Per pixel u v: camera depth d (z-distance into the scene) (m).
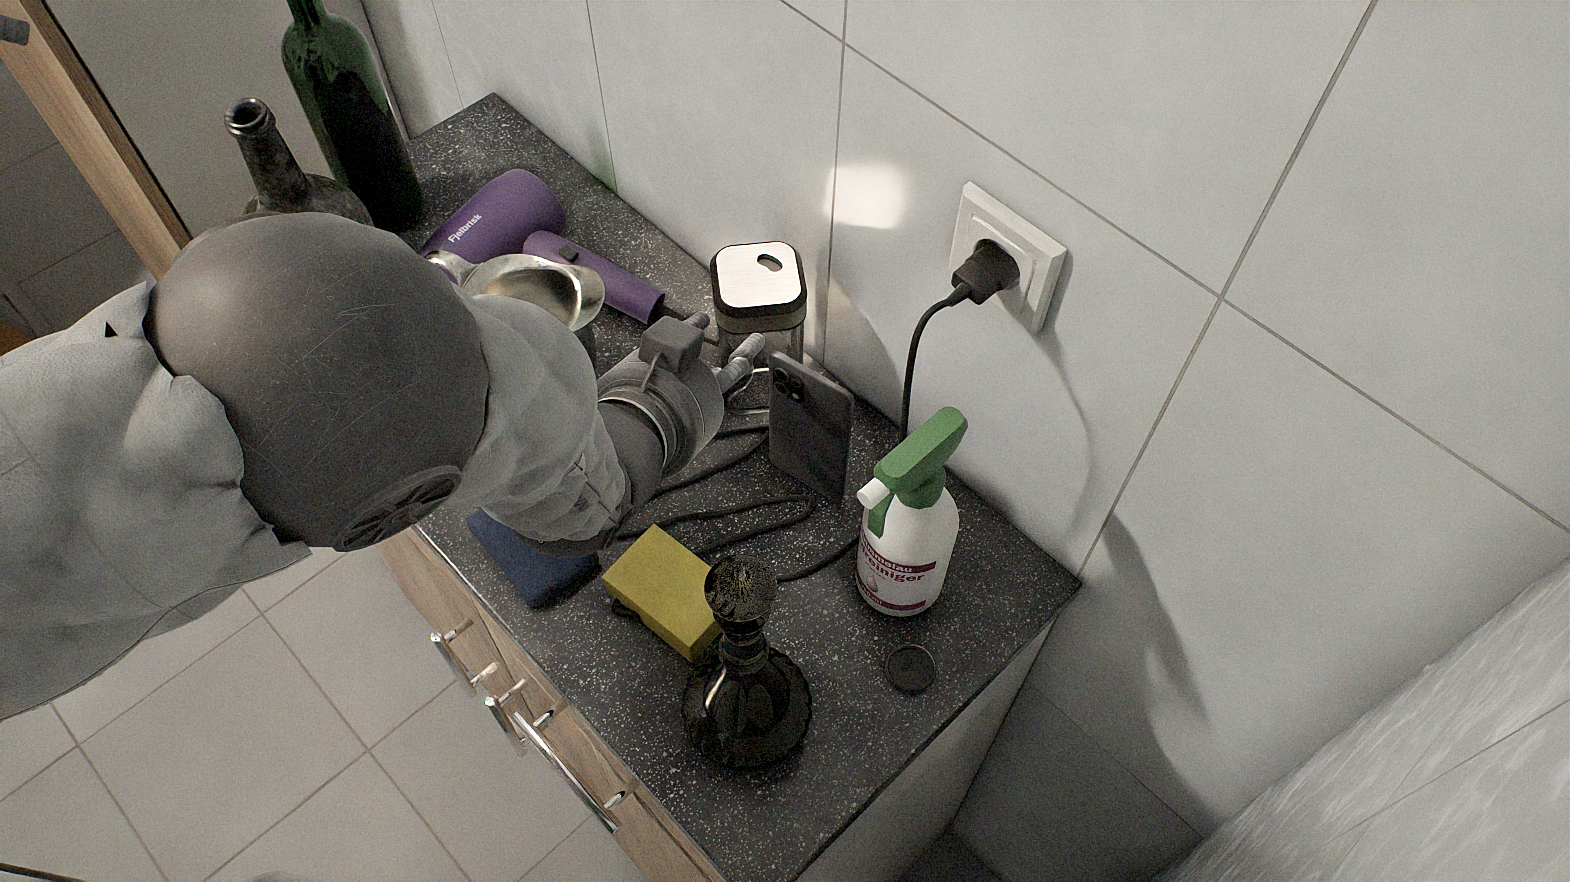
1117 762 1.125
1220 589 0.829
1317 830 0.603
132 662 1.803
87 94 1.254
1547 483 0.574
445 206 1.180
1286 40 0.534
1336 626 0.758
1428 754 0.512
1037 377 0.839
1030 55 0.656
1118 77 0.619
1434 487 0.628
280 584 1.875
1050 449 0.883
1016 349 0.837
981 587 0.958
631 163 1.128
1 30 0.670
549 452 0.433
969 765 1.316
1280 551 0.755
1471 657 0.604
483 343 0.382
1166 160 0.629
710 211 1.065
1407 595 0.693
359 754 1.729
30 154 2.381
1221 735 0.949
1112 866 1.295
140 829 1.670
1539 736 0.384
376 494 0.326
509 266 0.974
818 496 1.003
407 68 1.441
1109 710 1.071
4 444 0.288
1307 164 0.565
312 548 1.909
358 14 1.423
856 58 0.774
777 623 0.940
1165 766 1.056
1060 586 0.959
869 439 1.034
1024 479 0.937
